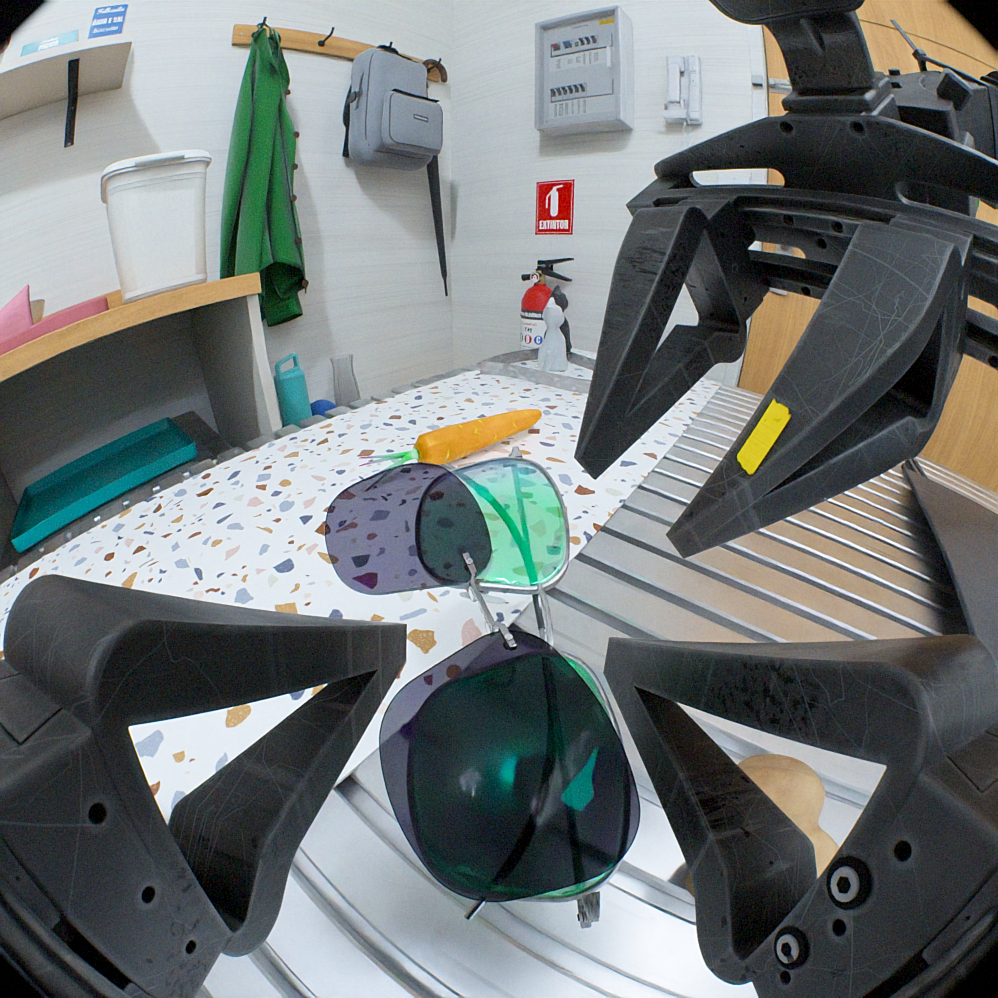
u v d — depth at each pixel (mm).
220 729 134
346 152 808
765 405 59
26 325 259
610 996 58
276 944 66
